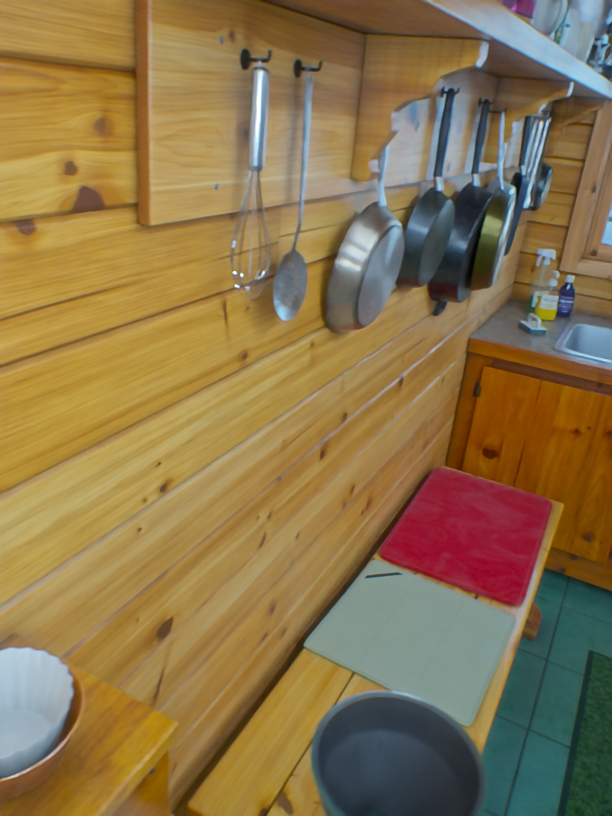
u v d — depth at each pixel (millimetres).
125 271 737
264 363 1080
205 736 1268
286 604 1469
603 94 2199
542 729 1959
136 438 833
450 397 2407
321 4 783
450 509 2130
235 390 1020
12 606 719
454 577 1818
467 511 2128
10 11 538
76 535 781
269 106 863
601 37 2002
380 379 1636
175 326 843
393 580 1791
